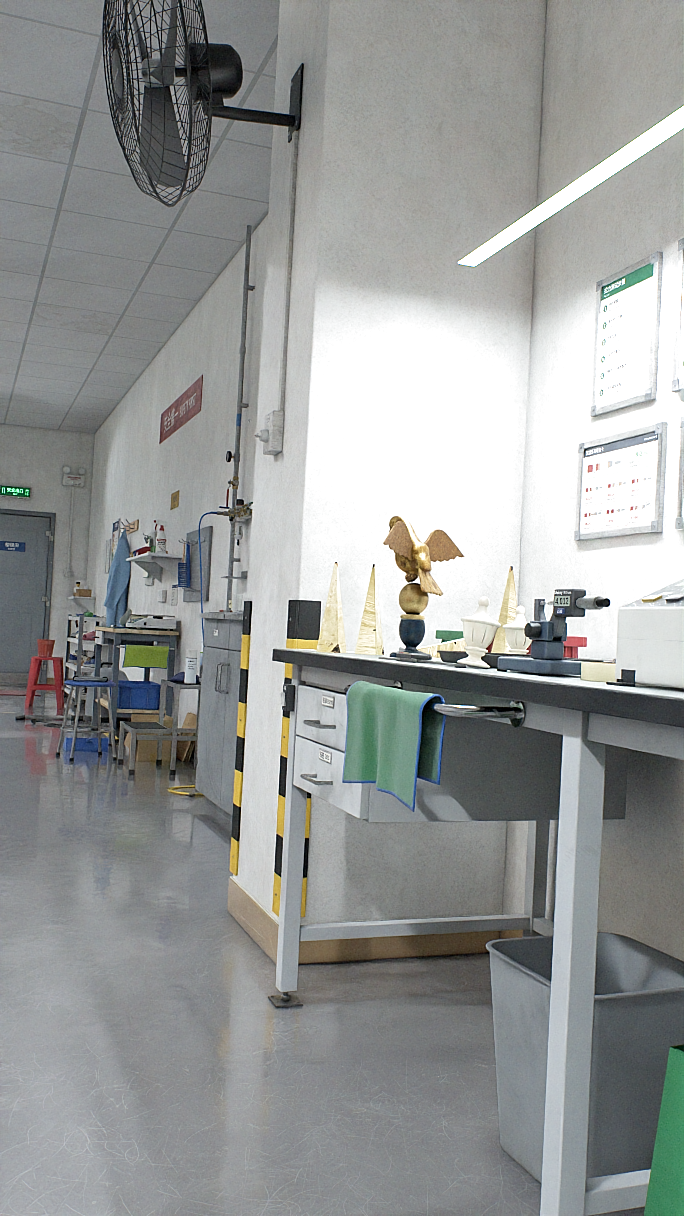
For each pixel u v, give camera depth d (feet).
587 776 4.274
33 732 24.754
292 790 7.802
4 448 40.388
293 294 9.376
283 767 8.788
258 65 13.568
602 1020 5.133
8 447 40.438
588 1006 4.275
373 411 8.975
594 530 8.324
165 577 25.648
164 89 9.227
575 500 8.663
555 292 9.145
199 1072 6.548
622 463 8.019
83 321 25.784
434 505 9.167
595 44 8.761
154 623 23.299
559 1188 4.230
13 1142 5.564
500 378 9.386
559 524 8.874
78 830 13.732
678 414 7.468
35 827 13.781
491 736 6.795
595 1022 5.122
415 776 4.880
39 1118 5.844
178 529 24.446
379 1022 7.542
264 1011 7.640
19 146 16.287
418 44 9.119
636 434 7.846
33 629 40.783
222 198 17.877
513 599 6.906
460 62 9.255
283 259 9.745
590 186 6.812
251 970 8.531
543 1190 4.328
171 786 17.773
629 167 8.202
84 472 41.286
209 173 16.908
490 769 6.793
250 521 18.385
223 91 9.295
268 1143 5.696
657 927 7.372
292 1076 6.560
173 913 10.073
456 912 9.236
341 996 8.036
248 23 12.631
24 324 26.327
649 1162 5.317
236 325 20.172
